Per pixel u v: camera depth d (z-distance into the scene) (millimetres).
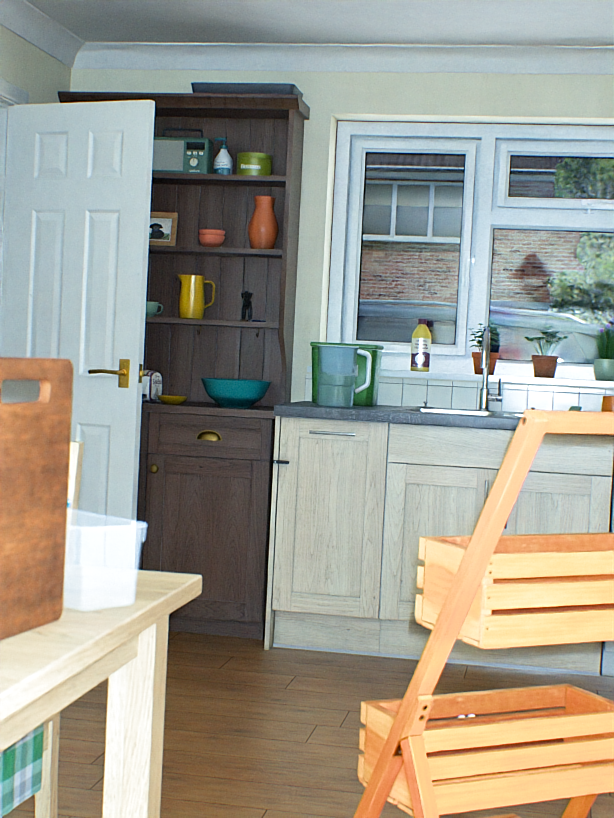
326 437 4891
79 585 1937
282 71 5466
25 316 5062
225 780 3430
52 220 5007
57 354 5013
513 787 2215
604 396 5048
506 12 4729
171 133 5528
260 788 3381
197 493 5136
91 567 2097
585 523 4740
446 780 2304
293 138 5237
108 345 4917
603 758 2300
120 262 4884
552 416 1862
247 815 3179
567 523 4751
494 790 2197
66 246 4980
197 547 5143
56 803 2422
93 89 5614
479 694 2381
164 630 2031
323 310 5520
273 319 5474
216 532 5128
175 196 5533
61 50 5443
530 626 2017
